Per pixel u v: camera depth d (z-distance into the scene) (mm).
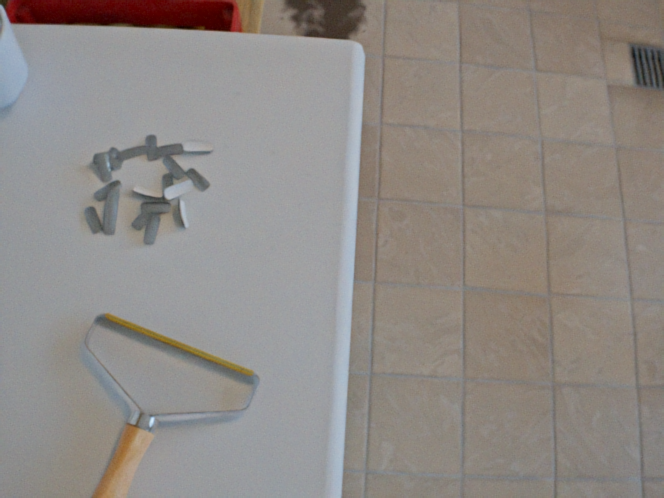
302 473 431
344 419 455
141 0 967
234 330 463
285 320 468
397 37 1581
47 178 498
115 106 523
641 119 1534
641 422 1280
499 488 1227
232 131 519
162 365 452
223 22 1017
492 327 1339
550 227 1423
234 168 507
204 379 450
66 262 475
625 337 1342
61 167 502
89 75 532
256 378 452
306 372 455
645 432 1273
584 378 1309
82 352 453
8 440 429
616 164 1488
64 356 451
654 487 1235
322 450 437
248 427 441
